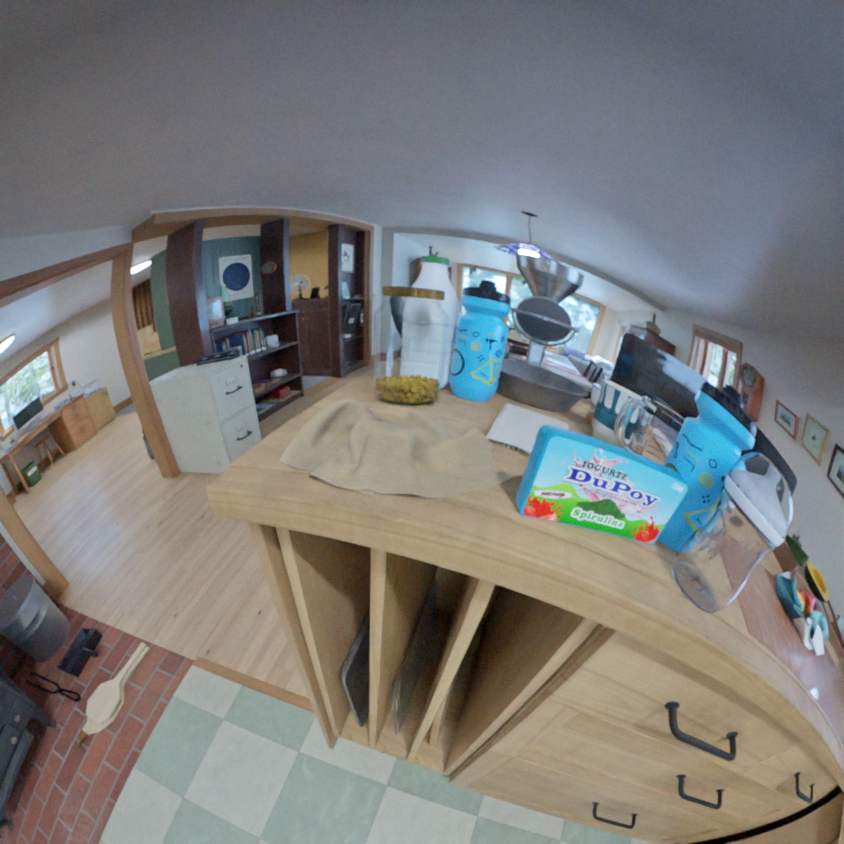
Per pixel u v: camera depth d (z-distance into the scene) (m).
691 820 0.569
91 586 1.434
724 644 0.198
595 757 0.502
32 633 1.065
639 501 0.209
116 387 2.888
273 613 1.330
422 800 1.015
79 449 2.616
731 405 0.090
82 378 2.197
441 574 1.058
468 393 0.375
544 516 0.243
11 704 0.822
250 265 1.134
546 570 0.225
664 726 0.346
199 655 1.238
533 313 0.312
